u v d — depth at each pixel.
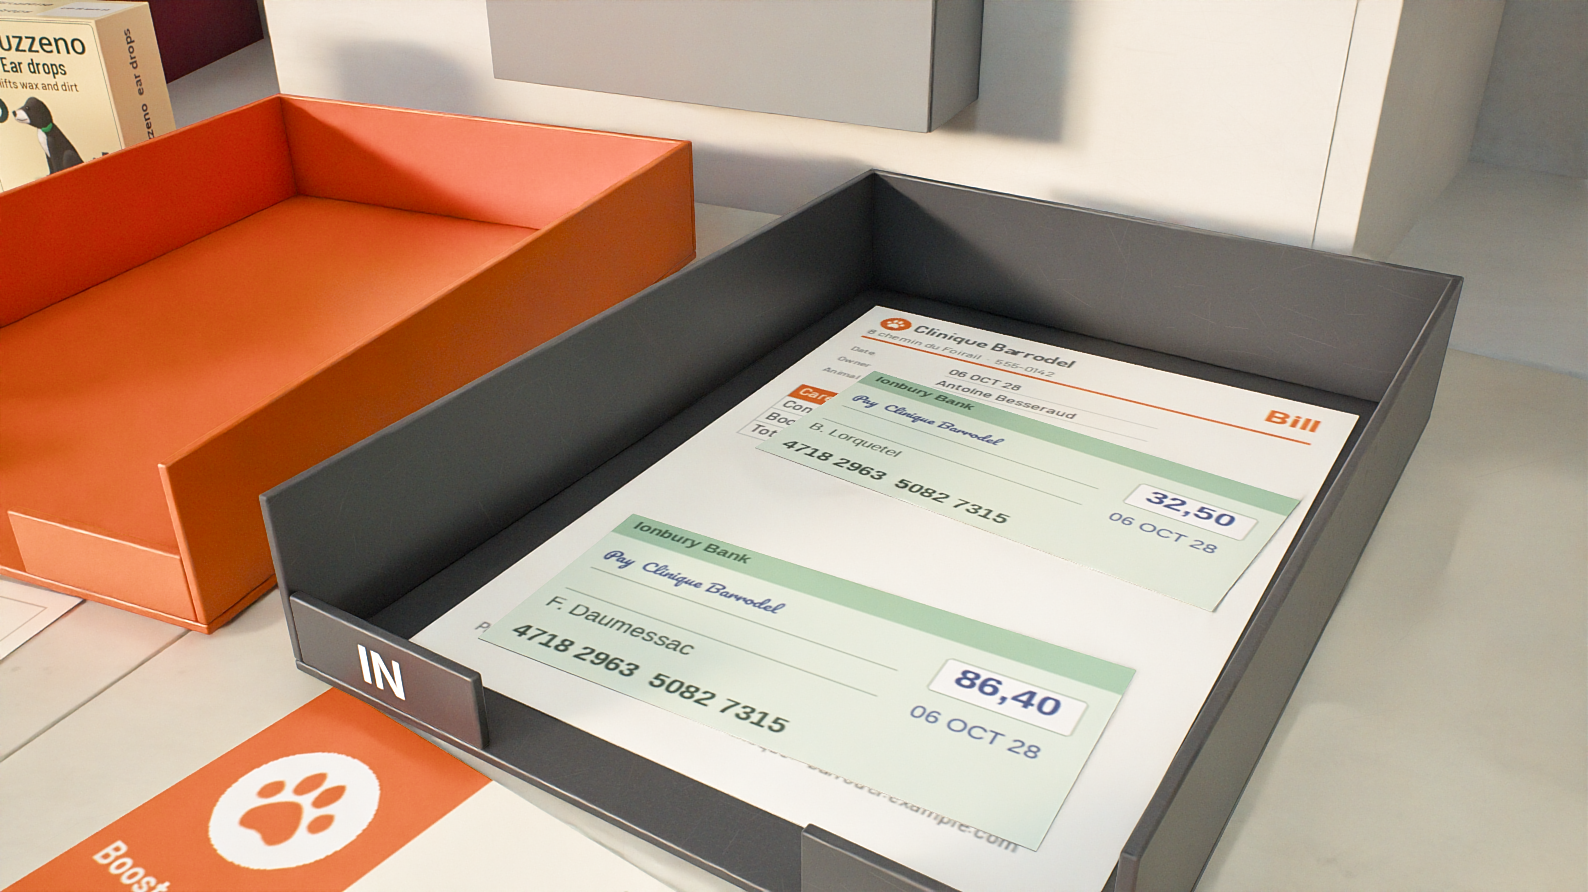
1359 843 0.345
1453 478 0.502
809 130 0.732
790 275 0.583
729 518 0.470
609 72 0.684
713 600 0.427
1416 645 0.416
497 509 0.460
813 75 0.635
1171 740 0.370
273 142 0.750
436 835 0.350
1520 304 0.640
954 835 0.340
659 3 0.655
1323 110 0.596
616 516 0.471
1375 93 0.583
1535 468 0.508
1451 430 0.534
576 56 0.688
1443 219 0.740
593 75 0.689
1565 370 0.581
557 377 0.469
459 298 0.510
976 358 0.579
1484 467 0.509
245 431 0.419
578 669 0.398
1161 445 0.512
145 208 0.677
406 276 0.666
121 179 0.661
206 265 0.681
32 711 0.394
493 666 0.400
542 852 0.344
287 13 0.828
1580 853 0.342
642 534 0.460
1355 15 0.575
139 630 0.428
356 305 0.635
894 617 0.418
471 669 0.362
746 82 0.652
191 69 1.045
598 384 0.489
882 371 0.569
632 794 0.354
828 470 0.496
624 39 0.672
